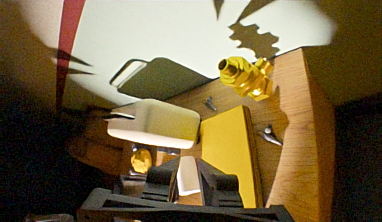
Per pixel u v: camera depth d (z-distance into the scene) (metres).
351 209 0.497
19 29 0.258
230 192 0.132
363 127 0.532
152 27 0.262
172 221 0.095
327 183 0.286
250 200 0.247
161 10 0.227
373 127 0.506
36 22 0.243
